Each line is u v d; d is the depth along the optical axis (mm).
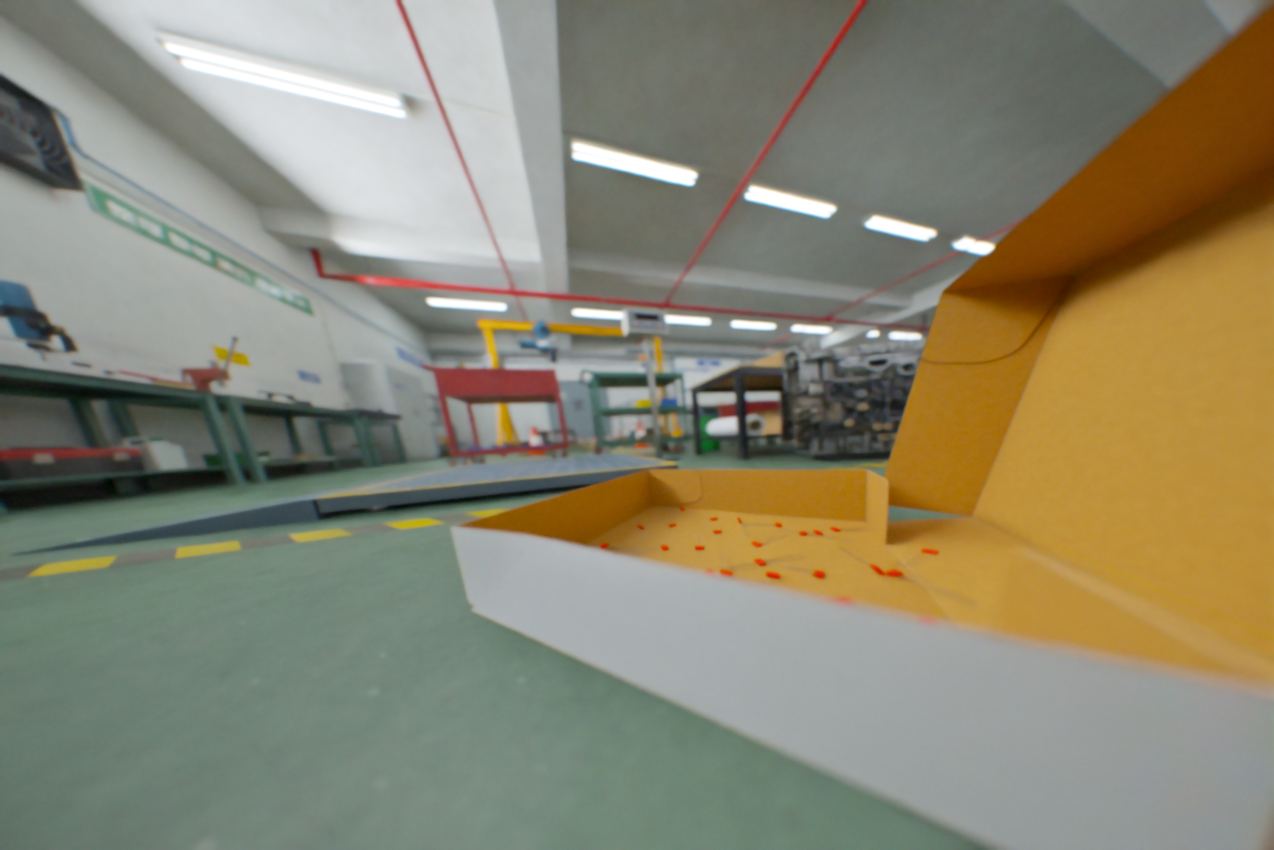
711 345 7662
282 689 165
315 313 3112
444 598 255
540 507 301
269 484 1582
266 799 112
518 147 2281
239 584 311
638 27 1655
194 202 2170
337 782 116
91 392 1474
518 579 196
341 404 3272
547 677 162
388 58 1720
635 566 142
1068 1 1509
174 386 1510
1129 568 182
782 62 1853
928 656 87
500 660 177
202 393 1611
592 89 1934
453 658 181
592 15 1597
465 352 5758
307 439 2788
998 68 1956
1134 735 69
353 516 621
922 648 87
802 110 2140
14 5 1442
